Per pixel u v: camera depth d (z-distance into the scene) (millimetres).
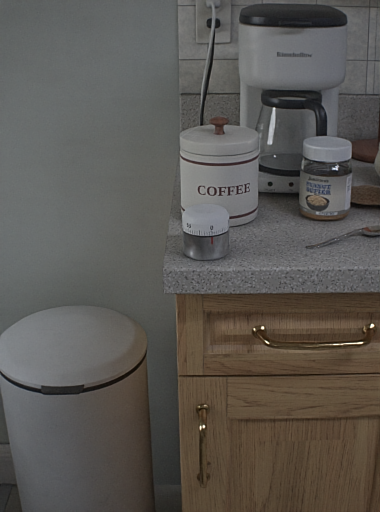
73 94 1495
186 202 1084
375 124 1487
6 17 1434
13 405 1341
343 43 1118
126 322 1448
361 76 1461
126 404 1356
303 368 1037
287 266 944
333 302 996
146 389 1430
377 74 1459
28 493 1425
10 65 1472
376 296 991
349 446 1092
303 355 1029
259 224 1082
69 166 1556
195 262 960
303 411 1066
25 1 1421
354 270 940
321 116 1123
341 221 1090
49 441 1330
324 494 1130
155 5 1422
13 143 1537
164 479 1880
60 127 1523
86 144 1536
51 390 1263
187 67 1462
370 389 1050
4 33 1447
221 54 1451
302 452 1097
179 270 945
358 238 1028
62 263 1644
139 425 1410
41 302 1683
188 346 1026
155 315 1690
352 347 974
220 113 1485
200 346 1026
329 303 997
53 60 1468
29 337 1378
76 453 1338
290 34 1089
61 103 1503
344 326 1012
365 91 1473
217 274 946
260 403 1062
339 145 1061
